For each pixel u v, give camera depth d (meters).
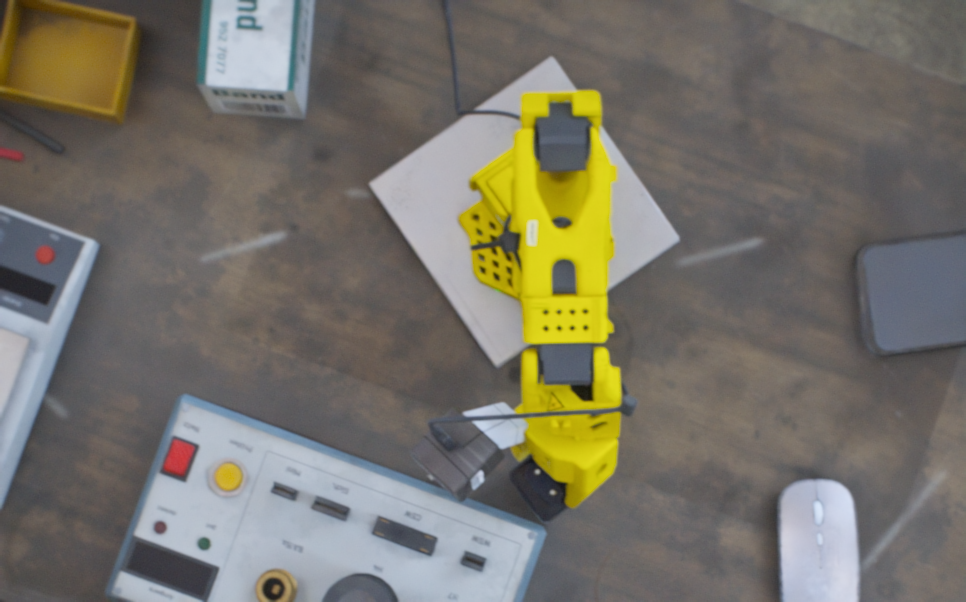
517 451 1.583
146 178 1.661
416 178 1.653
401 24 1.667
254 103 1.623
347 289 1.658
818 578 1.626
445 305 1.658
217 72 1.574
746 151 1.664
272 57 1.575
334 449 1.589
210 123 1.663
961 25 2.538
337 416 1.654
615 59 1.666
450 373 1.655
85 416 1.653
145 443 1.653
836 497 1.634
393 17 1.667
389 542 1.582
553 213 1.486
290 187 1.661
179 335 1.656
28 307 1.614
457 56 1.666
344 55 1.666
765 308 1.658
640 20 1.668
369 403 1.654
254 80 1.574
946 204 1.662
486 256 1.633
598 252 1.434
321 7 1.668
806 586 1.627
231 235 1.660
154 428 1.653
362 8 1.668
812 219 1.661
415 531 1.575
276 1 1.576
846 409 1.655
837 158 1.663
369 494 1.584
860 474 1.653
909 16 2.538
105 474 1.651
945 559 1.650
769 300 1.659
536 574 1.649
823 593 1.627
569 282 1.520
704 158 1.663
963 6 2.539
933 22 2.538
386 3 1.668
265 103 1.620
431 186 1.653
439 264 1.650
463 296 1.649
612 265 1.651
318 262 1.659
